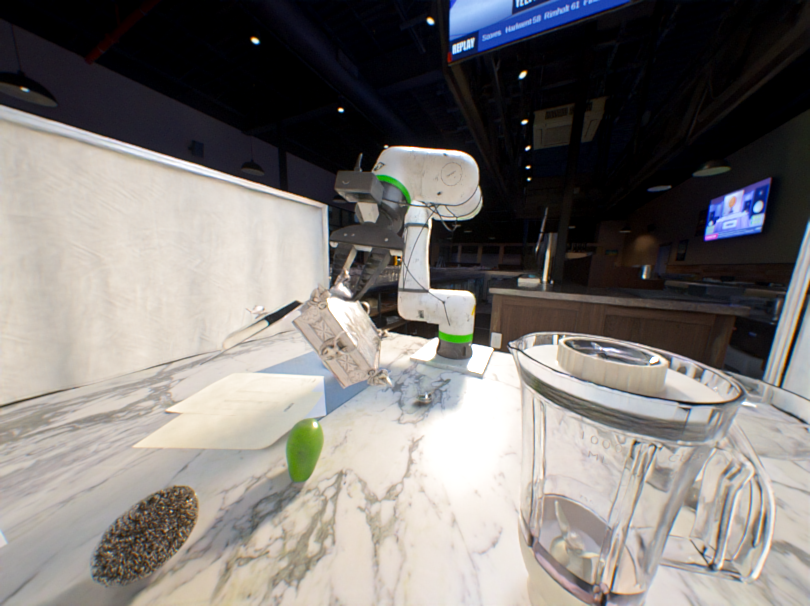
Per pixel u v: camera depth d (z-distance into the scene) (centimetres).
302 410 60.3
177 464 44.3
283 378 75.9
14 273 59.0
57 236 62.8
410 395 70.0
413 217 93.8
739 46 179.1
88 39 411.6
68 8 386.6
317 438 43.6
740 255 578.6
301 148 778.8
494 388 75.9
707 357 139.7
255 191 105.3
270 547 32.2
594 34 309.9
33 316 61.8
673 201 904.2
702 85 227.5
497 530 35.3
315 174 835.7
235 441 50.2
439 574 30.1
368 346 35.6
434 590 28.6
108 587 26.3
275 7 274.7
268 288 114.5
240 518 35.6
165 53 465.2
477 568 30.9
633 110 572.3
